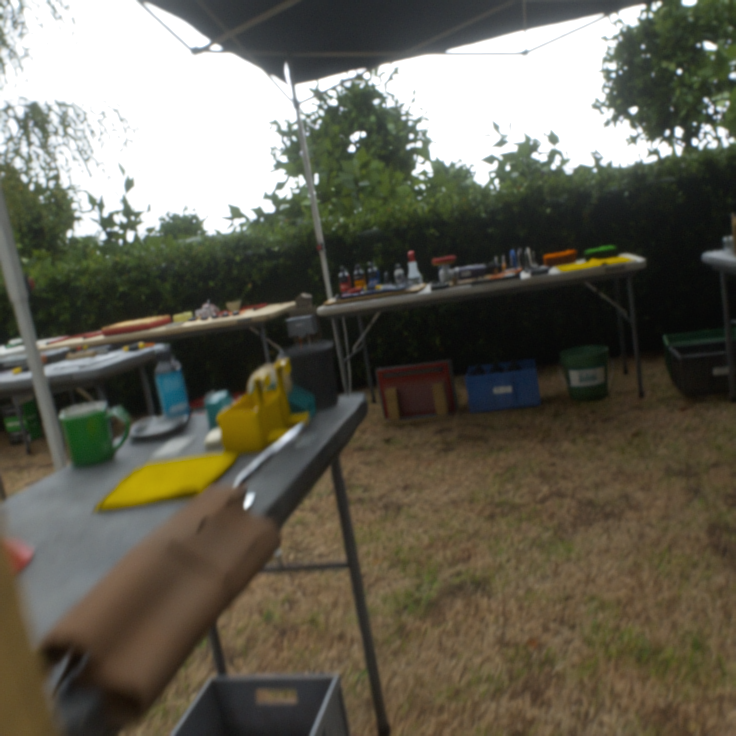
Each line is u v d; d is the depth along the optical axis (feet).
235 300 17.139
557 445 10.537
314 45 14.517
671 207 14.805
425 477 10.107
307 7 12.969
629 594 6.191
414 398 13.420
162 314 18.084
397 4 13.426
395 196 31.721
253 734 5.003
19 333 19.080
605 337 15.917
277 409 3.935
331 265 16.440
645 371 14.214
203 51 10.285
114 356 9.456
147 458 3.952
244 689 4.941
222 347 17.497
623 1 13.423
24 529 3.065
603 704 4.878
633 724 4.646
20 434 17.506
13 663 1.055
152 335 14.663
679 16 131.063
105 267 17.829
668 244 15.094
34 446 16.942
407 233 16.149
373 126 149.215
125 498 3.140
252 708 4.959
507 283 12.191
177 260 17.343
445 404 13.095
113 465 3.923
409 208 15.983
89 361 9.532
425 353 16.855
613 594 6.246
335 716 4.666
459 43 14.189
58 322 18.762
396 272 14.118
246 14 12.070
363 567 7.589
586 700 4.946
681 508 7.723
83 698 1.705
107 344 15.048
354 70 14.667
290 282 17.199
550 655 5.527
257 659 6.159
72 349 15.250
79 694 1.725
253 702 4.947
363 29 14.286
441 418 13.094
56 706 1.691
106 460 4.015
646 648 5.373
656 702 4.801
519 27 13.827
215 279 17.231
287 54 14.668
